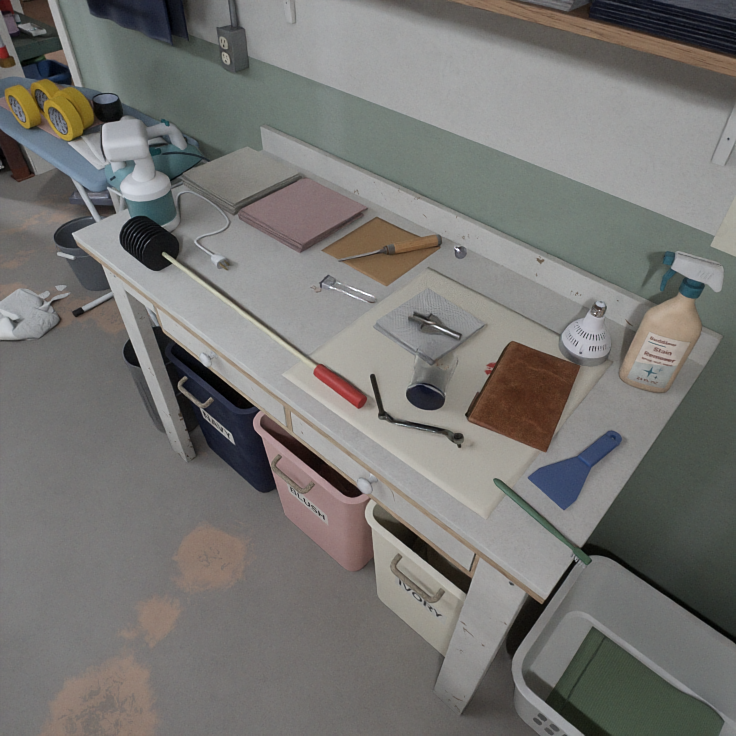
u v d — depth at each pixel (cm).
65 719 143.2
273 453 155.1
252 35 150.5
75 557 173.2
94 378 223.6
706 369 114.4
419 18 115.4
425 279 127.9
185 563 172.9
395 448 96.2
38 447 200.5
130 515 183.4
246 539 178.8
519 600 92.1
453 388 105.8
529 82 107.4
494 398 102.8
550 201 118.0
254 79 159.4
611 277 117.9
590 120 103.5
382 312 119.9
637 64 93.3
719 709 143.7
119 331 242.2
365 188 148.8
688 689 147.6
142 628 159.4
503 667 154.7
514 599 93.0
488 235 130.0
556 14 73.2
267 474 182.3
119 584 167.9
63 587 166.7
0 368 226.1
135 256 125.5
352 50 131.2
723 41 64.2
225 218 143.3
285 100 155.5
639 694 146.6
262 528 181.6
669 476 135.5
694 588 149.8
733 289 102.4
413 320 115.1
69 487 189.8
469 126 121.4
